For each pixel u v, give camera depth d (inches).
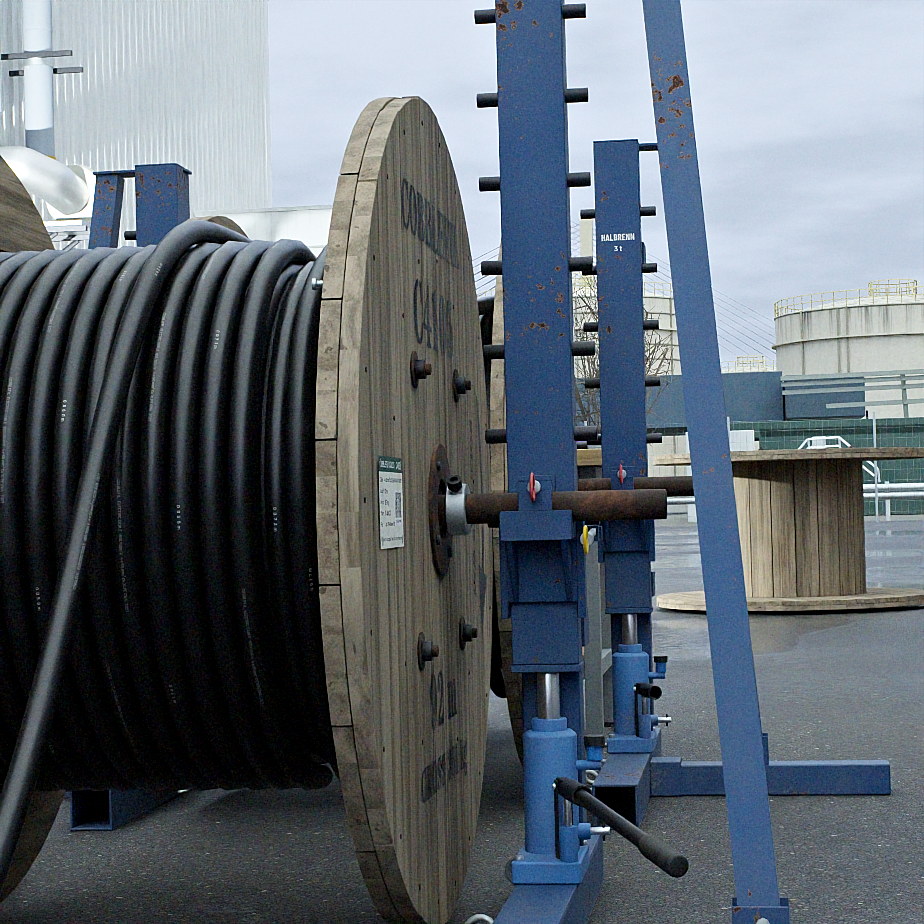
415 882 95.05
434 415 104.73
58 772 101.71
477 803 116.26
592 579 185.17
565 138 106.85
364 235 88.23
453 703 108.33
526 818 106.42
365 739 86.33
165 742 97.54
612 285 159.16
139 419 95.12
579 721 108.01
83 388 95.30
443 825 103.78
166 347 95.32
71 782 103.65
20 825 79.87
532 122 106.74
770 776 152.97
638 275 158.87
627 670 158.00
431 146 106.33
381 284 90.77
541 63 106.72
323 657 93.25
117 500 92.88
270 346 96.87
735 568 94.25
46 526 93.68
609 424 159.00
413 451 97.98
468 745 113.38
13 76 611.07
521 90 106.85
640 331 158.77
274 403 94.23
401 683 92.89
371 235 88.71
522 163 106.78
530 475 101.98
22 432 94.88
